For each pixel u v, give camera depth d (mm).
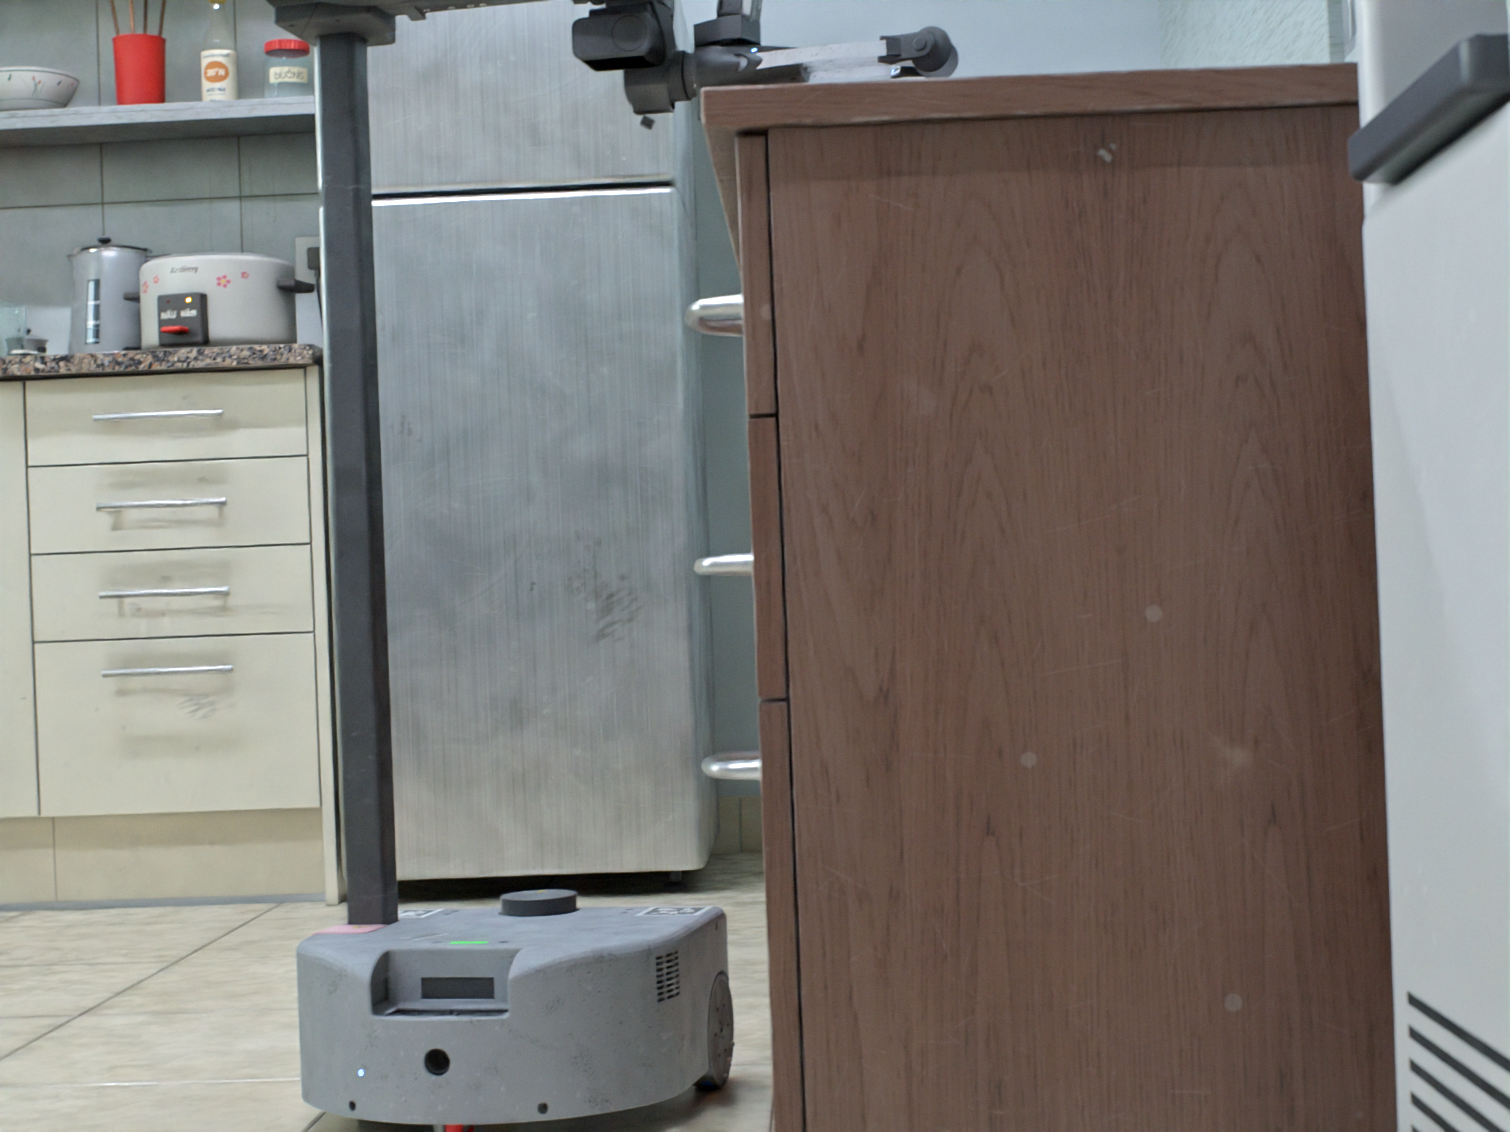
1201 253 1403
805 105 1400
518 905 2110
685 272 3655
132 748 3559
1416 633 1196
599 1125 1957
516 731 3504
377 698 2084
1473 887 1105
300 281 3742
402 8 2049
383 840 2083
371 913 2081
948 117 1400
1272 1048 1397
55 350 4134
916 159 1408
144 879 3622
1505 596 1036
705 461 4072
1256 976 1398
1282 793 1398
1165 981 1399
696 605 3597
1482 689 1079
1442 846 1160
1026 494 1404
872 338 1408
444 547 3510
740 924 3170
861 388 1408
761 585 1409
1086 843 1401
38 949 3172
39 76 3943
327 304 2092
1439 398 1134
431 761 3507
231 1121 2024
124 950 3133
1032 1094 1400
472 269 3513
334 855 3549
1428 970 1195
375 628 2086
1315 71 1393
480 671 3506
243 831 3618
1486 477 1059
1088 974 1400
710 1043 2057
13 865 3627
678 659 3499
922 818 1404
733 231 1796
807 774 1406
